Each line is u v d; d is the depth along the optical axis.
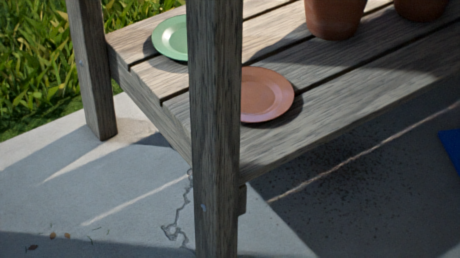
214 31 0.927
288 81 1.329
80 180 1.514
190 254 1.380
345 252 1.382
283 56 1.405
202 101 1.043
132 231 1.419
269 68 1.379
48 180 1.514
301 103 1.309
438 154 1.565
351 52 1.414
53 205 1.466
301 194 1.486
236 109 1.045
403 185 1.501
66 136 1.606
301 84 1.346
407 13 1.478
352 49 1.420
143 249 1.388
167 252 1.383
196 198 1.222
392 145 1.585
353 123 1.278
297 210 1.456
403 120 1.641
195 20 0.958
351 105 1.305
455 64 1.388
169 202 1.471
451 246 1.390
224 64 0.973
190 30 0.983
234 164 1.123
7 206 1.463
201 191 1.189
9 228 1.423
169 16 1.499
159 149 1.577
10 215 1.447
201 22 0.946
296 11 1.511
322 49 1.420
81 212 1.453
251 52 1.414
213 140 1.065
